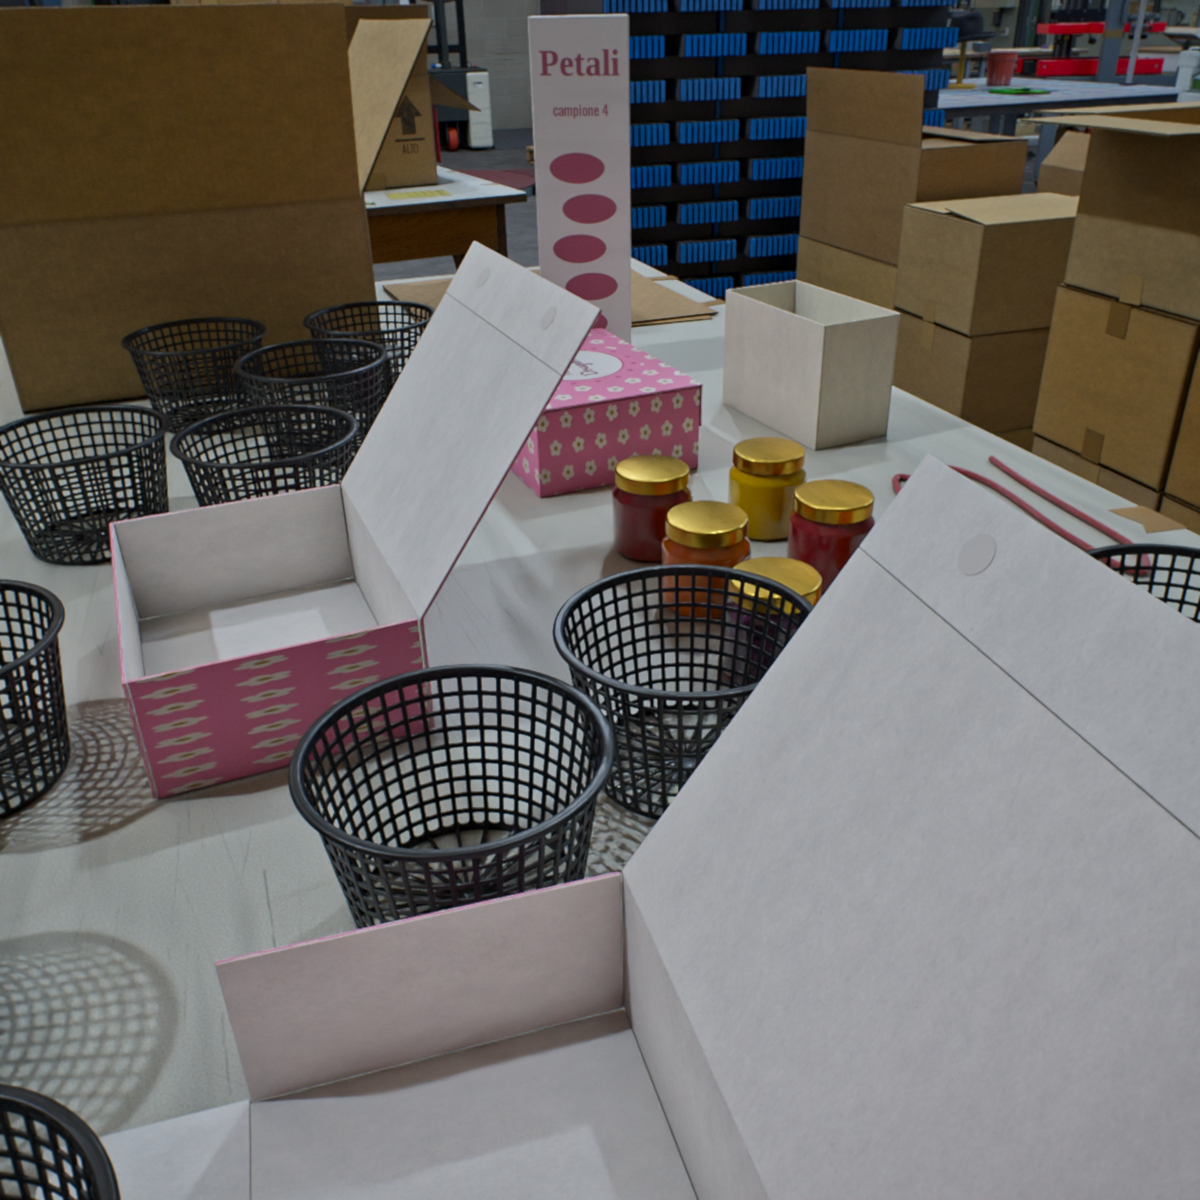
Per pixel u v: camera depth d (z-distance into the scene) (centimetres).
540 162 113.8
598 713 49.8
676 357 132.6
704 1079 35.4
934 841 31.0
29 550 87.6
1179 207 184.9
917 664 34.2
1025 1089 26.0
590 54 109.0
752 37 323.7
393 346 112.8
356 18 254.6
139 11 102.7
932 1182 26.9
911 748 33.0
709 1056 34.8
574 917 42.8
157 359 115.2
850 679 36.4
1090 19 764.5
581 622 60.1
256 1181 39.5
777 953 34.2
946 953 29.2
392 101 120.7
